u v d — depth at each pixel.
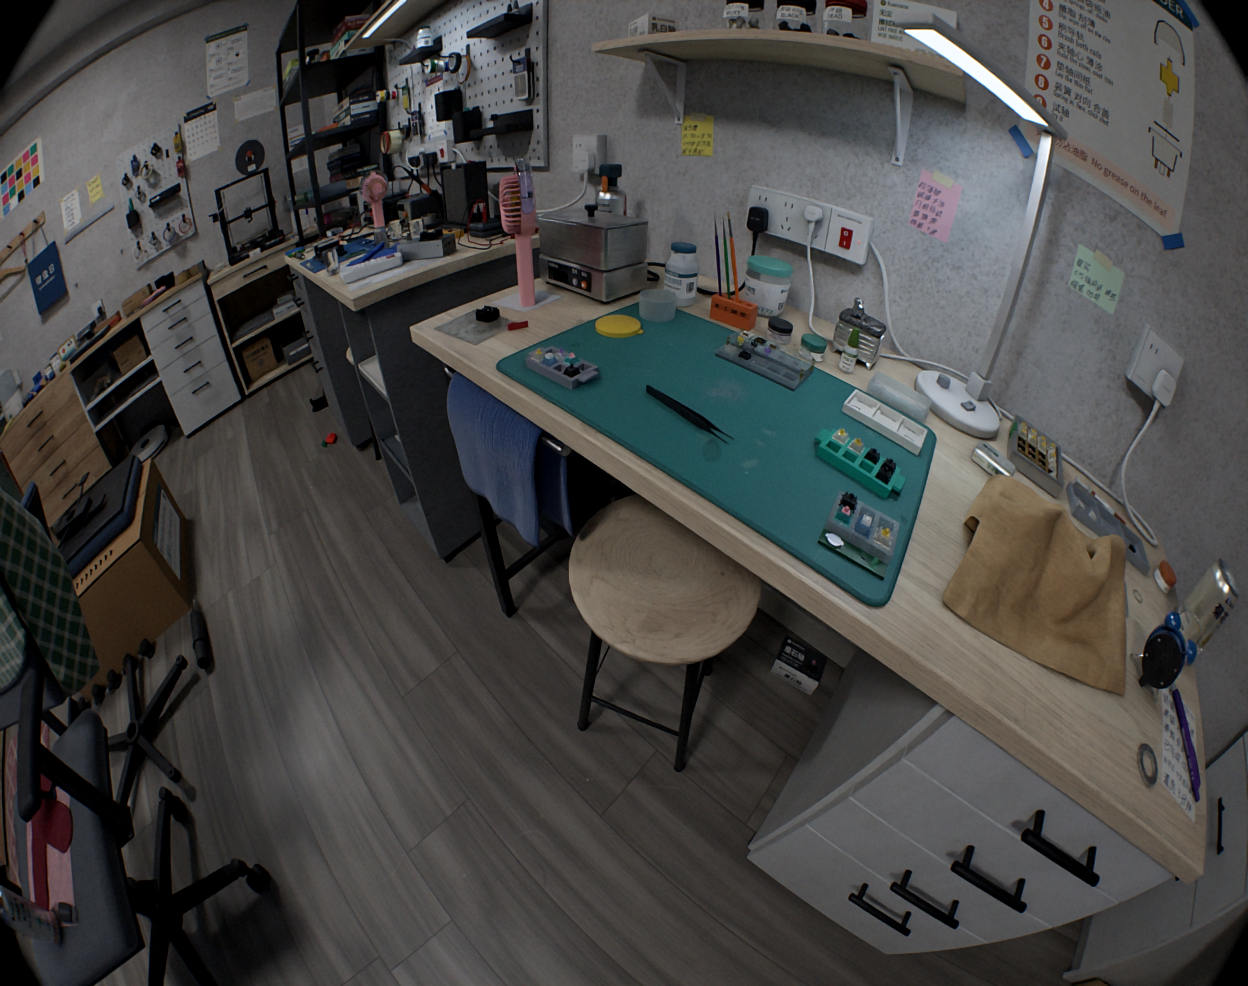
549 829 0.774
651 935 0.629
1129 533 0.335
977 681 0.239
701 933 0.630
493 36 0.803
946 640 0.265
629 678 1.030
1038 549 0.257
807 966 0.558
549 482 0.642
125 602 0.763
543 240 0.701
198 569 1.126
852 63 0.397
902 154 0.472
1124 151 0.196
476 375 0.526
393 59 1.120
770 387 0.500
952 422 0.477
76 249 0.791
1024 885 0.239
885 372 0.573
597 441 0.415
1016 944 0.443
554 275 0.720
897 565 0.312
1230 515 0.202
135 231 1.142
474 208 1.048
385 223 1.352
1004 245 0.428
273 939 0.468
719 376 0.511
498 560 0.998
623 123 0.776
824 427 0.446
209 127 1.251
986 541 0.277
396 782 0.801
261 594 1.099
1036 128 0.273
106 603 0.692
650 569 0.673
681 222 0.820
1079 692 0.215
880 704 0.476
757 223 0.664
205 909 0.436
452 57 0.871
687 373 0.512
